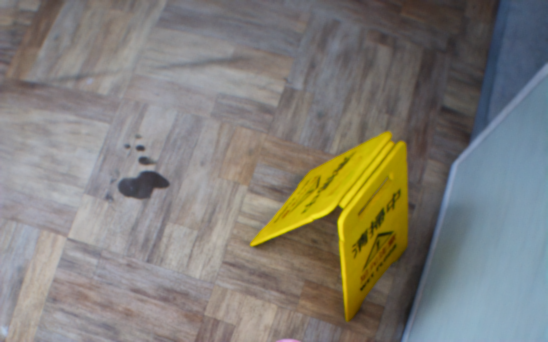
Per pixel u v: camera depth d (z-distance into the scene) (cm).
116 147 138.9
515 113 85.2
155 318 137.1
